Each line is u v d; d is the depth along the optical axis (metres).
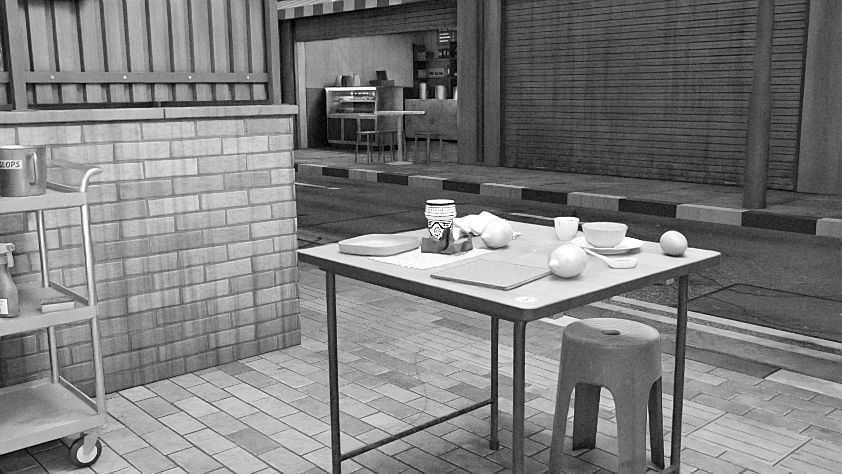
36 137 2.844
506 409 2.952
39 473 2.492
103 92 3.110
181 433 2.777
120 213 3.081
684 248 1.939
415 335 3.855
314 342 3.760
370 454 2.599
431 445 2.657
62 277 2.968
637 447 2.264
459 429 2.781
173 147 3.191
